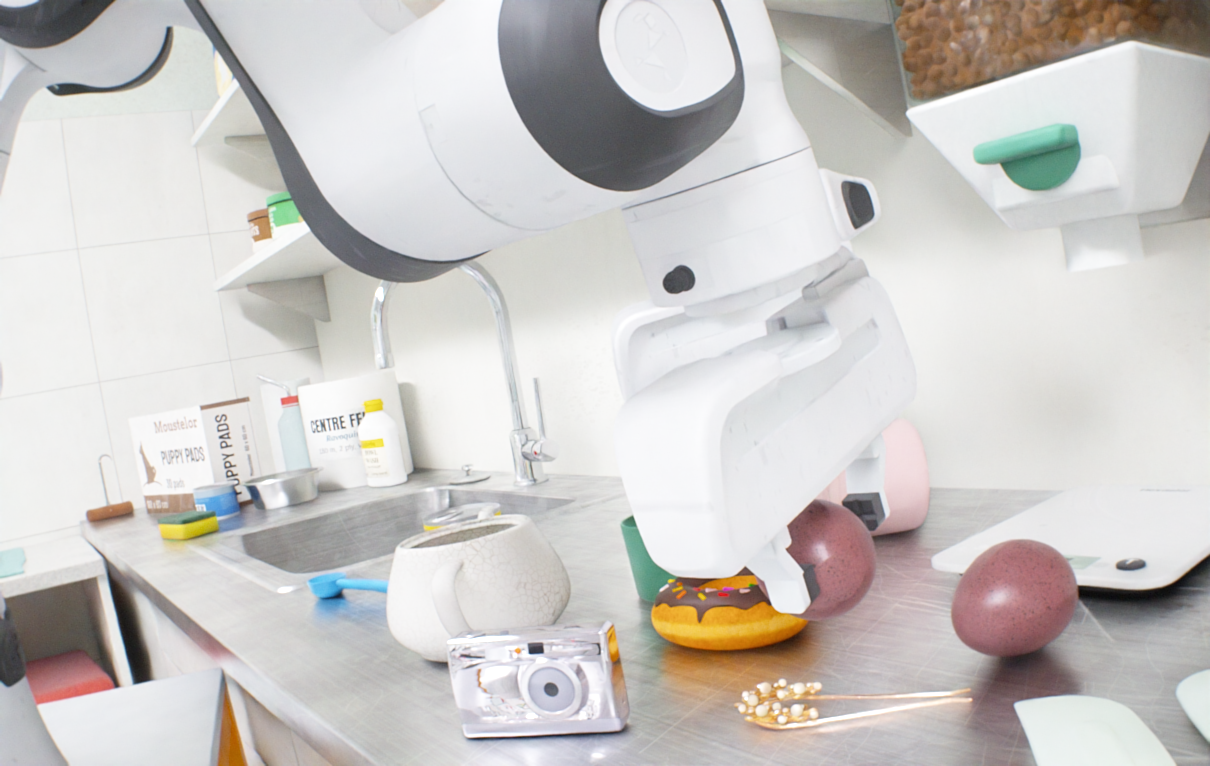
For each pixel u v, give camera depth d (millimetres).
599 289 1334
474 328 1646
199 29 672
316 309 2188
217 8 344
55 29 588
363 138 351
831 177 428
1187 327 708
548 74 297
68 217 1981
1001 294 841
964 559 617
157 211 2097
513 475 1547
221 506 1610
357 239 383
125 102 2059
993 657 491
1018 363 839
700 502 368
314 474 1682
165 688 903
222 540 1367
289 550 1438
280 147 381
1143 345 741
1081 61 541
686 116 322
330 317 2207
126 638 1971
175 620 990
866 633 566
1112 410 772
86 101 2007
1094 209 592
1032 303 817
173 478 1784
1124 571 526
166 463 1792
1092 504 686
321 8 369
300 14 361
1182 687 385
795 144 395
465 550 627
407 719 549
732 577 631
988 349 862
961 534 745
